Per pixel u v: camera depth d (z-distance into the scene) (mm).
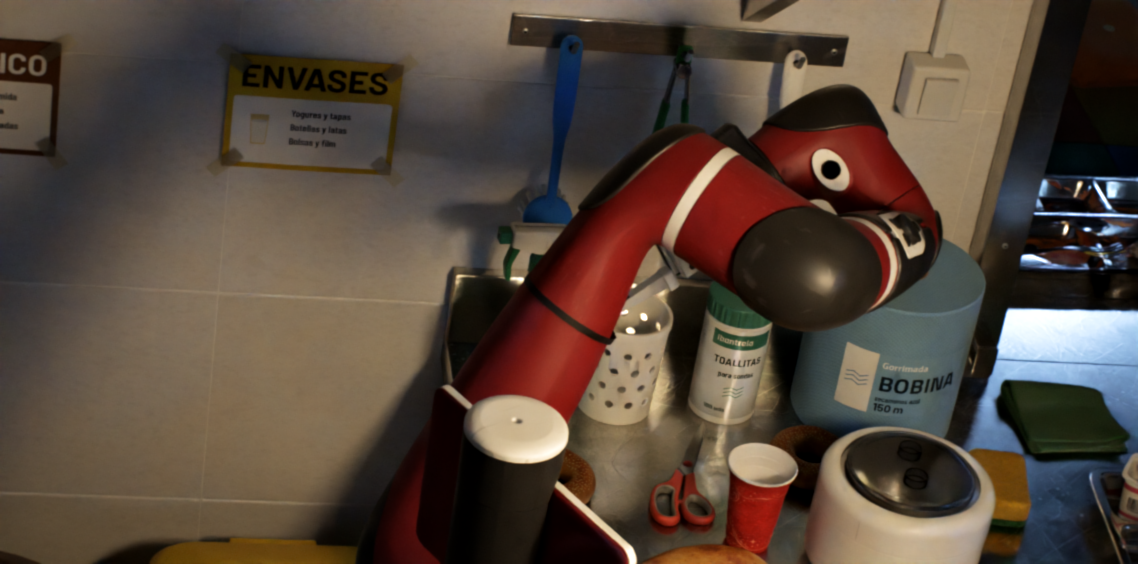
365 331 3368
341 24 3130
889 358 3213
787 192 2342
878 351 3213
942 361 3233
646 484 3178
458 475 2142
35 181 3190
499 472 2101
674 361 3403
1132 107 6152
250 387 3391
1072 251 3776
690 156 2340
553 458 2109
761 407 3346
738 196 2323
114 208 3224
